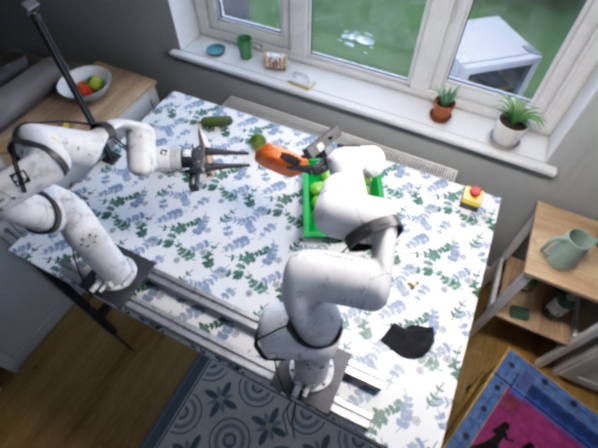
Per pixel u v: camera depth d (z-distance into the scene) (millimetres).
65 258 1375
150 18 1965
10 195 769
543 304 1861
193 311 1265
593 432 1431
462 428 1444
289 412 1893
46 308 2002
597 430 1435
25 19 2447
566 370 1867
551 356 1878
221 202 1518
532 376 1549
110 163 1621
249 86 2014
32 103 1962
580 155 1487
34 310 1934
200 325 1238
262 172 1607
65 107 1964
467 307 1273
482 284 2250
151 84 2074
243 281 1326
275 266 1359
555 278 1484
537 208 1676
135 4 1939
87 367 2011
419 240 1420
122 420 1869
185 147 1689
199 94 2238
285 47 1964
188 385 1963
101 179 1586
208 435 1834
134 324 2145
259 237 1427
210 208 1502
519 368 1569
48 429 1842
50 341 2087
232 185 1567
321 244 1410
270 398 1930
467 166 1771
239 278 1333
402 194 1542
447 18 1502
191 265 1361
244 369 1156
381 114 1740
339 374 1109
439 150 1776
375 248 655
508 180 1726
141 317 1252
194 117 1800
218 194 1541
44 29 1185
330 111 1896
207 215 1483
